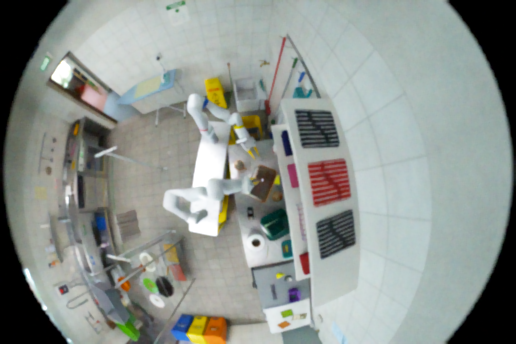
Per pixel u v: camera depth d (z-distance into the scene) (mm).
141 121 2183
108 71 895
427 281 131
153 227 1951
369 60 314
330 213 554
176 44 1094
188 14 748
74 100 822
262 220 1123
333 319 670
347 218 544
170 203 641
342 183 563
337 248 524
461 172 96
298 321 1110
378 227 434
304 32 612
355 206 566
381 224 418
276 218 1123
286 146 810
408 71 188
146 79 1385
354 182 580
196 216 1020
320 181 558
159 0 433
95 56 547
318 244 533
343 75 486
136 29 622
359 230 551
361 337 296
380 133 390
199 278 1886
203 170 1382
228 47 1385
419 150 237
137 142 2124
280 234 1109
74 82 1583
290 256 1157
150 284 1023
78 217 1005
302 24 585
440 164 167
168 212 2013
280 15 777
